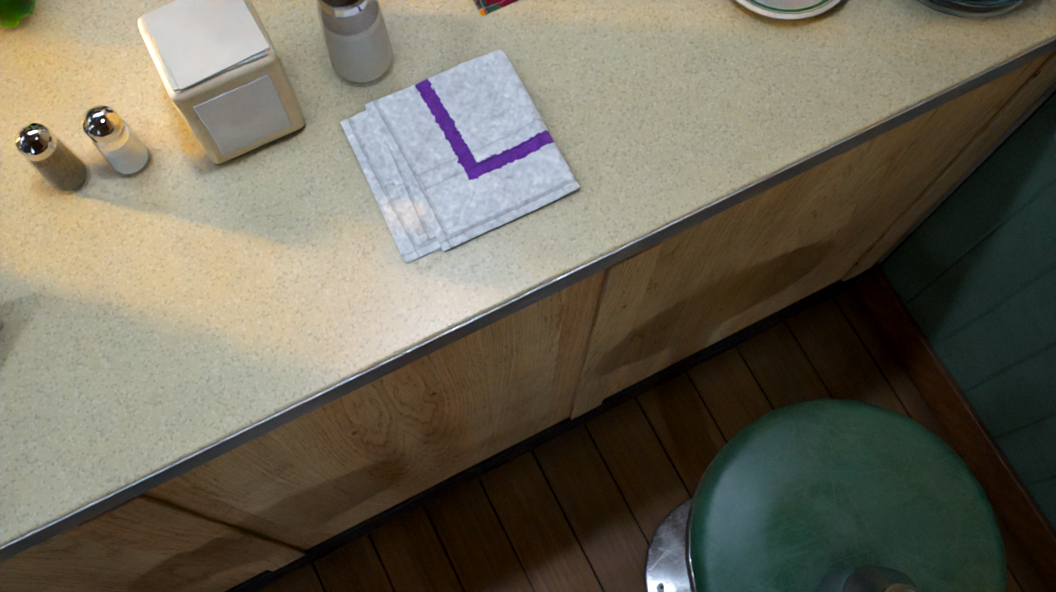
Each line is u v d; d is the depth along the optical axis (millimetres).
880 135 1051
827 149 992
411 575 1741
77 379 913
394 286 942
